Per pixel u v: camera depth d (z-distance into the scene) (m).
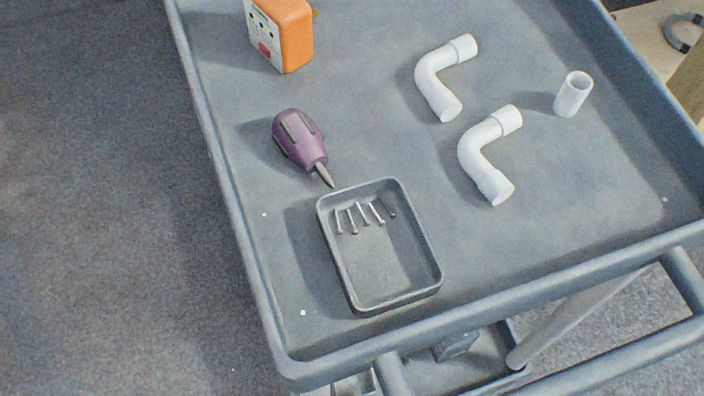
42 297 1.232
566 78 0.547
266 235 0.498
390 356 0.427
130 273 1.267
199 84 0.518
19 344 1.182
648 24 1.401
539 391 0.419
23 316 1.210
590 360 0.436
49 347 1.182
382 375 0.423
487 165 0.517
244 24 0.615
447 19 0.632
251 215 0.507
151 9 1.648
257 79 0.580
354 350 0.408
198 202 1.359
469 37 0.585
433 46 0.612
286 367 0.400
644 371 1.214
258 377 1.174
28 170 1.379
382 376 0.423
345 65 0.594
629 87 0.575
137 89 1.509
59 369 1.162
